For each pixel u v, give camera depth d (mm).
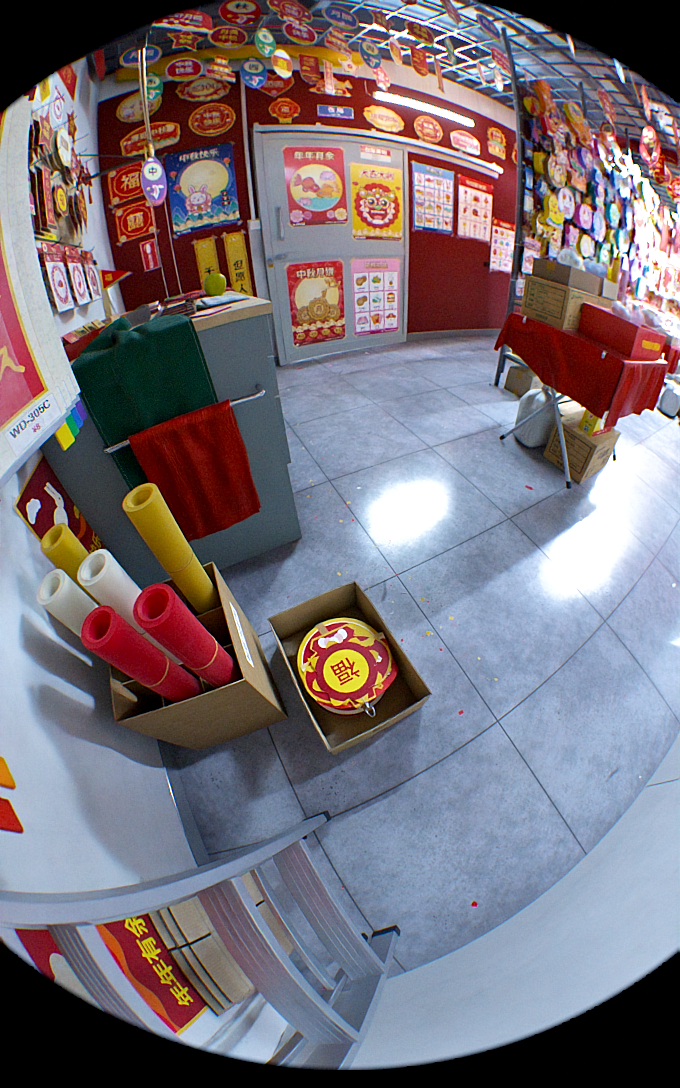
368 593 1100
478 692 839
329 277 2299
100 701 535
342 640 866
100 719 501
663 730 598
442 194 1998
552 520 1285
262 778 700
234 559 1193
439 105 1151
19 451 345
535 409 1486
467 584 1100
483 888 433
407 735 775
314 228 1931
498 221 2346
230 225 1694
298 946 231
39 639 419
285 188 1588
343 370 2510
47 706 359
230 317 639
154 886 149
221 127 998
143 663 409
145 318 802
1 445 305
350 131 1294
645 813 376
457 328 3240
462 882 459
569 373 1059
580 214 1157
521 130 742
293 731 796
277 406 877
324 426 1870
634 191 985
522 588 1068
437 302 2910
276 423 908
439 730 776
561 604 1005
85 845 230
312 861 397
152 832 416
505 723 762
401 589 1104
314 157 1440
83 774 350
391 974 253
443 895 439
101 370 557
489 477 1496
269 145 1247
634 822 382
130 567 977
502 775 660
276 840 385
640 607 938
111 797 380
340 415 1955
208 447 787
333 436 1787
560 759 653
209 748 751
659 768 504
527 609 1009
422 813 619
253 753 749
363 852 554
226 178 1379
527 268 1539
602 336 969
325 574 1162
